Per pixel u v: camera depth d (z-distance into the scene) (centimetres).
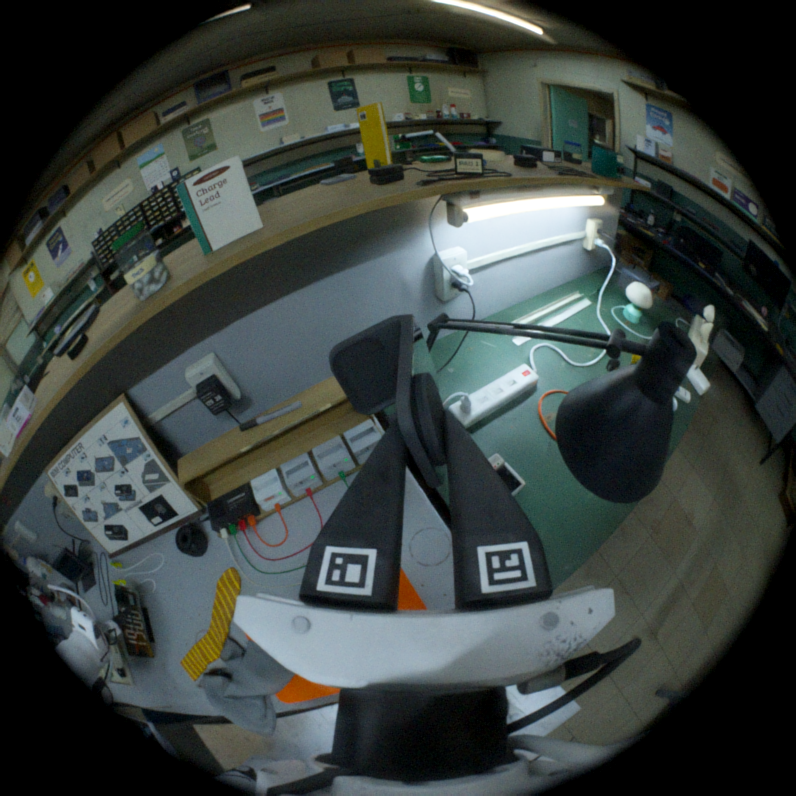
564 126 190.3
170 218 178.2
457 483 12.4
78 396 37.1
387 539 10.1
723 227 87.6
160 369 47.5
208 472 59.0
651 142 97.0
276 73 119.9
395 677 5.3
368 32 105.4
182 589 46.5
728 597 49.1
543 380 68.9
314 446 65.2
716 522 84.1
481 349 77.8
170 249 209.1
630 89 70.9
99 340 29.0
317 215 35.3
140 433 46.8
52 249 107.6
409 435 15.0
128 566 48.8
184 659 34.5
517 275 79.7
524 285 84.2
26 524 32.6
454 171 45.8
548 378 69.0
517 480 52.0
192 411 58.0
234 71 106.2
